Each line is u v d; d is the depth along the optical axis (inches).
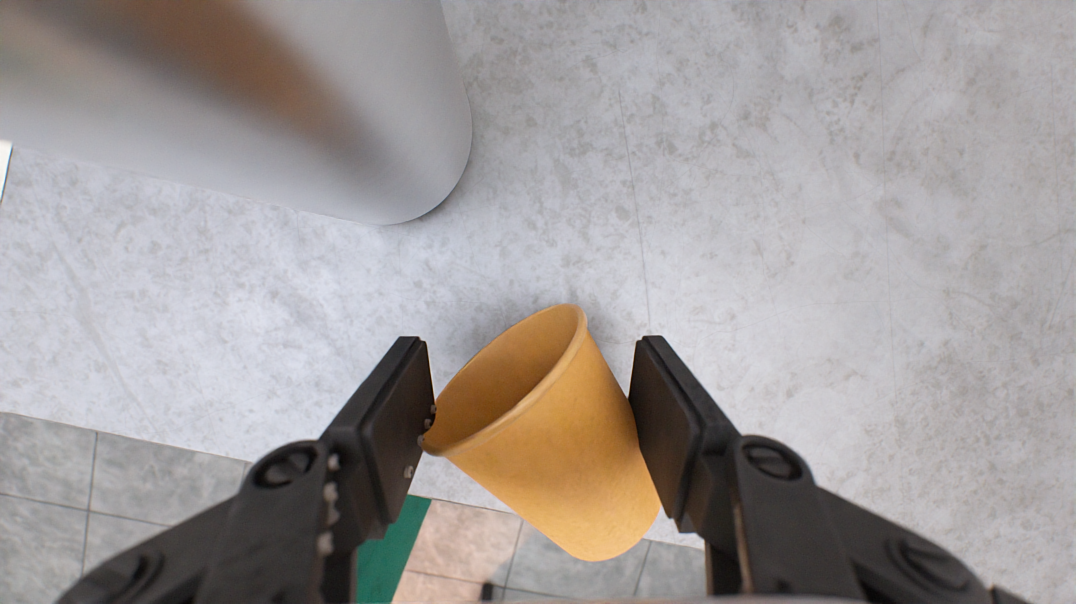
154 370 5.04
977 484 5.95
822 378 5.57
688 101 4.98
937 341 5.60
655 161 5.06
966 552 6.10
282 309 5.03
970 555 6.11
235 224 4.87
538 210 5.05
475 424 4.72
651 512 3.79
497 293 5.16
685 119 5.01
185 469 45.80
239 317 5.02
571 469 3.24
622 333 5.33
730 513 2.39
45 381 4.98
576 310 3.95
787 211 5.24
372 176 2.79
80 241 4.79
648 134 5.01
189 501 46.33
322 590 2.28
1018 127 5.27
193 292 4.95
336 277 5.02
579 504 3.39
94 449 44.93
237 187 2.22
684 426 2.70
